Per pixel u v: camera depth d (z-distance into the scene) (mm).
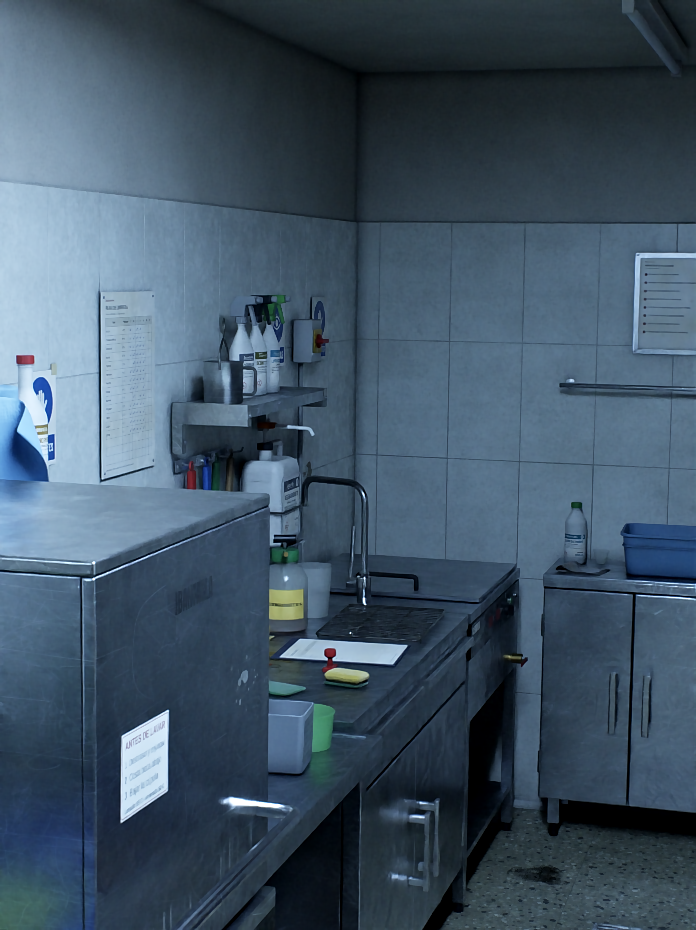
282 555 4286
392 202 5544
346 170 5448
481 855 5158
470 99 5431
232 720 2406
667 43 4437
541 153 5385
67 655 1944
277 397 4291
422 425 5593
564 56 5033
